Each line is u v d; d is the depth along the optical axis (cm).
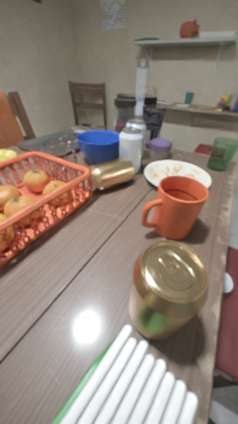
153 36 139.7
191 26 116.8
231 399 62.7
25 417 13.8
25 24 134.0
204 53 129.7
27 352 16.9
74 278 23.5
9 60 133.6
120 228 31.0
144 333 17.0
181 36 122.4
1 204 30.6
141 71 159.1
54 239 28.4
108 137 54.8
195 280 12.2
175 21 127.8
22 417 13.8
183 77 145.1
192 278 12.4
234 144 154.1
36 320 19.2
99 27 156.2
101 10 147.8
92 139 54.5
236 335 41.6
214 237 30.1
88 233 29.7
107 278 23.3
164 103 148.7
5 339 17.7
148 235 29.9
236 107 125.6
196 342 18.1
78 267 24.5
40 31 144.6
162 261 13.3
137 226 31.5
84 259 25.6
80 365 16.3
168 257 13.7
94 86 177.5
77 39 172.6
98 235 29.4
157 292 11.2
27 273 23.5
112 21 148.3
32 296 21.1
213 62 130.0
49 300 20.8
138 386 7.0
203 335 18.6
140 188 42.1
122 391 6.9
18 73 141.9
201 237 29.9
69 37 168.0
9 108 73.0
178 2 121.4
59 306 20.3
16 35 131.6
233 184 45.4
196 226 32.1
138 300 13.2
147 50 147.3
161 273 12.6
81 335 18.2
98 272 24.0
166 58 143.6
